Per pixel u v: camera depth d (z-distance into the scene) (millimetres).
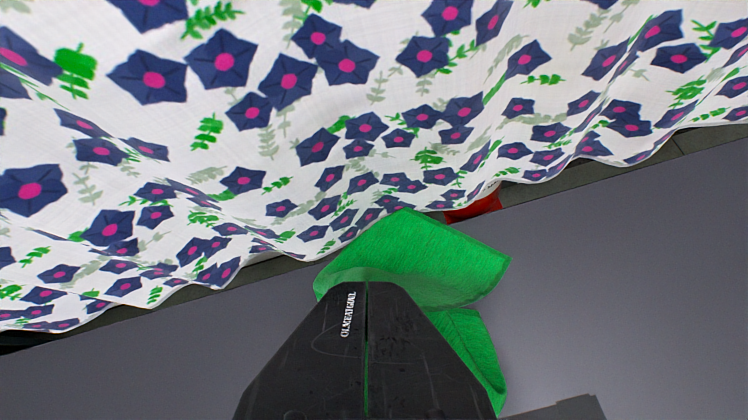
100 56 117
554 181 1046
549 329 258
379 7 136
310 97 173
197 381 294
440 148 223
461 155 232
